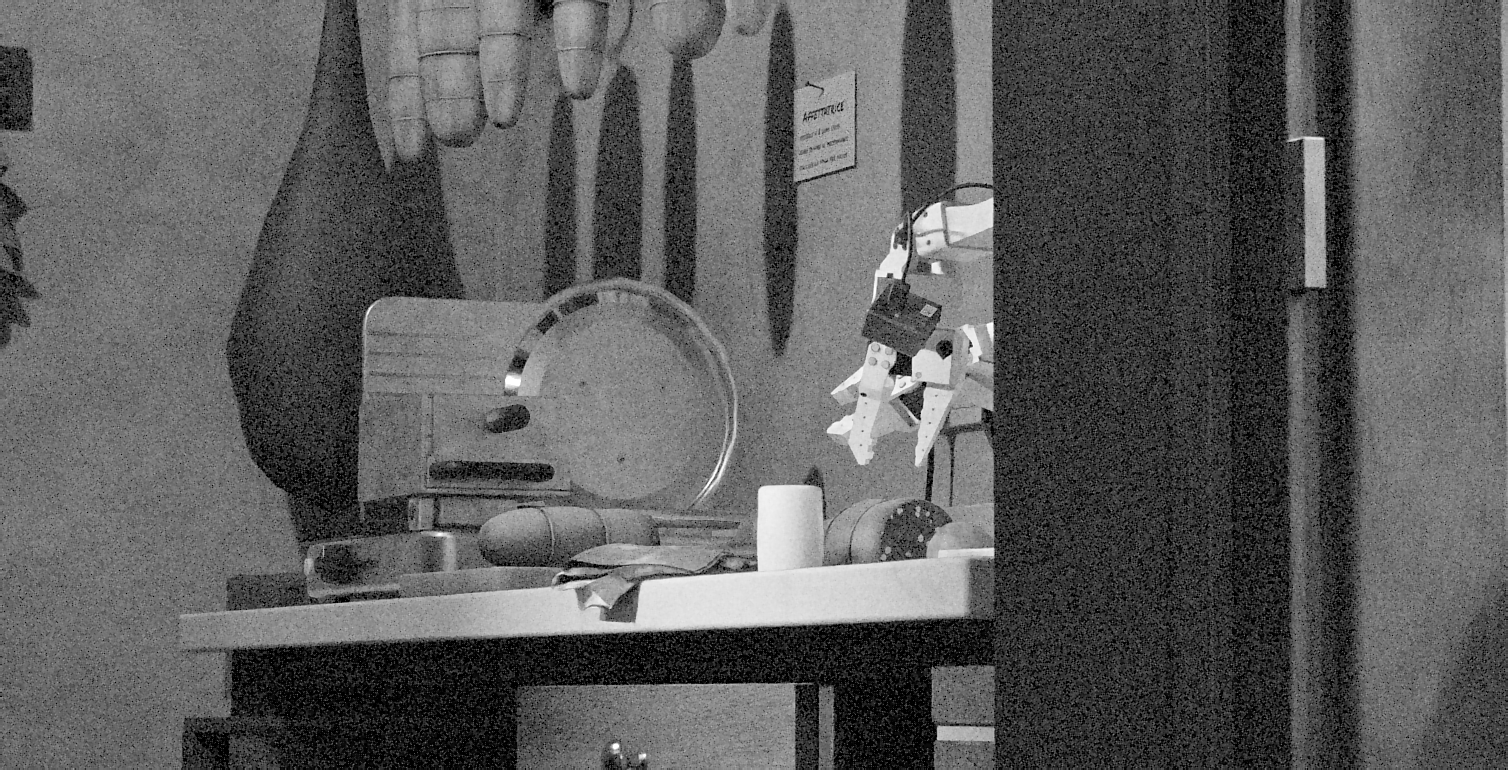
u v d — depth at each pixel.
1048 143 1.720
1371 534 1.521
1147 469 1.628
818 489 2.920
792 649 2.818
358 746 3.972
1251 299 1.557
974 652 2.513
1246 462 1.556
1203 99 1.575
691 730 2.937
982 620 2.460
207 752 4.717
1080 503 1.680
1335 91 1.543
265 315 4.581
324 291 4.588
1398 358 1.533
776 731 2.795
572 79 3.929
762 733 2.817
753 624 2.715
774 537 2.906
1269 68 1.552
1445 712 1.528
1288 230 1.534
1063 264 1.703
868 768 2.761
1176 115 1.594
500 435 3.664
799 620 2.644
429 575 3.391
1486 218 1.555
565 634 3.047
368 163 4.661
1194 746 1.561
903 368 2.744
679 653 3.010
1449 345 1.543
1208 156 1.572
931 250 2.714
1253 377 1.554
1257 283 1.554
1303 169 1.526
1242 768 1.549
